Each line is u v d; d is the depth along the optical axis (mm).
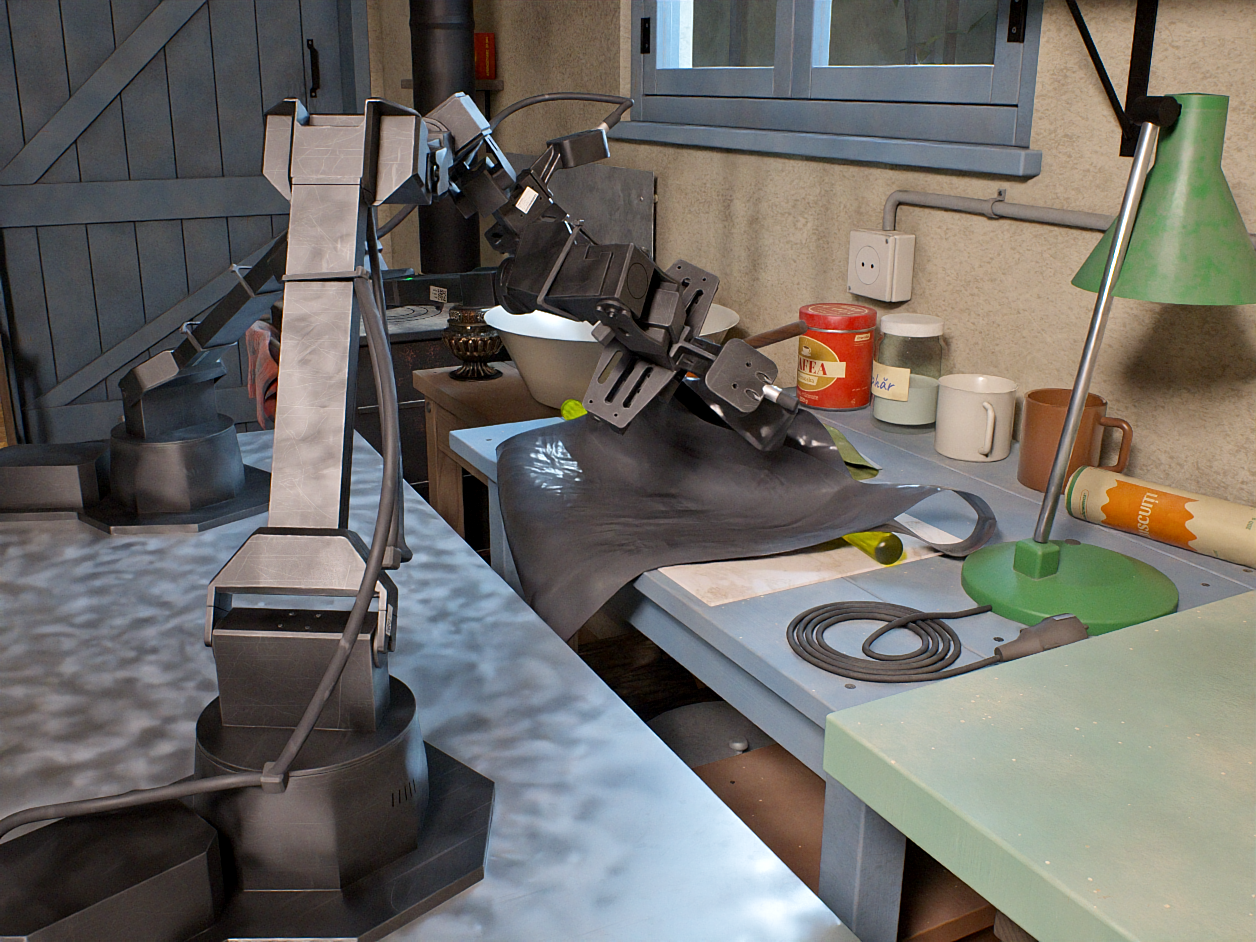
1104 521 1116
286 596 1044
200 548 1149
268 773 622
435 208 2316
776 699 932
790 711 917
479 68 2627
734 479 1158
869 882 868
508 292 918
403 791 670
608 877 678
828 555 1050
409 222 3349
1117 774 631
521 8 2501
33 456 1246
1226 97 883
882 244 1534
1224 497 1192
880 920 886
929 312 1536
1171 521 1062
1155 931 512
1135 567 967
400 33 3199
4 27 3047
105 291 3334
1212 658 760
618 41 2155
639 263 873
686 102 2019
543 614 1063
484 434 1411
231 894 646
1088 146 1279
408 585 1069
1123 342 1275
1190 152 891
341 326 688
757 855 698
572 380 1644
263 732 668
